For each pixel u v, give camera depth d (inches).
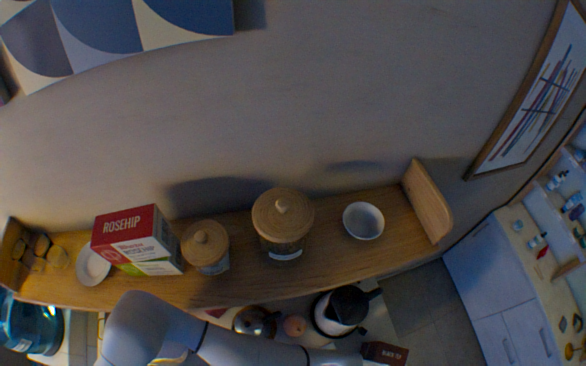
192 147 13.57
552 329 24.28
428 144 19.12
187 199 17.13
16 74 5.15
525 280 35.24
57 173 11.25
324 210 20.37
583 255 23.89
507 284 40.53
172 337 11.55
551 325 24.95
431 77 13.50
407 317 57.28
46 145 9.44
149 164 13.55
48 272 12.75
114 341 7.66
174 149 13.28
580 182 29.36
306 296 30.29
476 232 50.74
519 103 16.20
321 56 11.17
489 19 10.24
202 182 16.13
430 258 66.66
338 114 14.43
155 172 14.20
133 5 6.18
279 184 18.42
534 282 32.67
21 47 4.52
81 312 22.62
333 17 9.63
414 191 20.32
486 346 43.51
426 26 10.56
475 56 12.54
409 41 11.23
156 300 11.21
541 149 29.36
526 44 11.88
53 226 14.96
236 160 15.37
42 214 13.36
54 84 7.35
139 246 11.77
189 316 12.06
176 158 13.85
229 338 12.02
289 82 11.96
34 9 3.83
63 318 19.05
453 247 61.61
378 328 27.23
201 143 13.54
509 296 39.31
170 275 15.35
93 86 8.56
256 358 11.58
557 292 29.69
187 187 16.12
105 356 7.69
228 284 15.49
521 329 33.31
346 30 10.27
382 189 22.30
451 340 50.98
